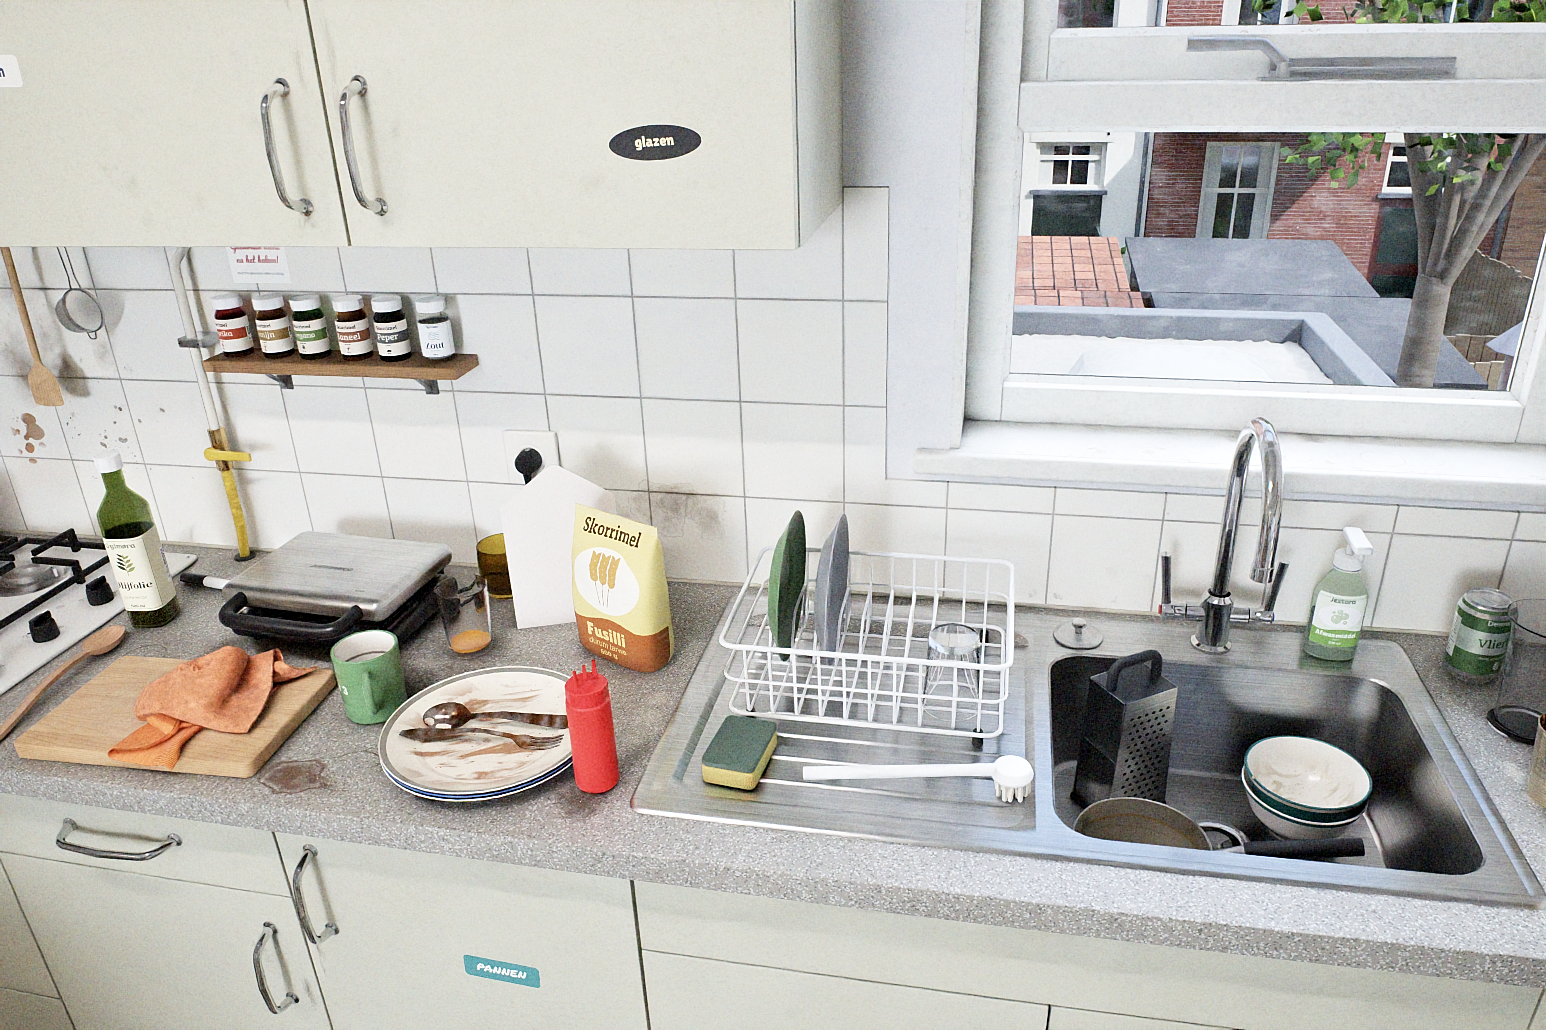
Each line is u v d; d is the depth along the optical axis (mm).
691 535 1673
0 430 1862
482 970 1339
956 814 1200
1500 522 1419
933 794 1232
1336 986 1091
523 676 1422
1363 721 1424
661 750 1308
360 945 1368
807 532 1631
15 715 1392
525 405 1636
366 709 1365
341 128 1128
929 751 1304
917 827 1174
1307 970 1090
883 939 1185
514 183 1162
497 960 1327
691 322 1528
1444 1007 1076
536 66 1105
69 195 1275
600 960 1290
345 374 1589
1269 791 1327
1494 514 1416
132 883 1411
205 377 1686
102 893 1434
